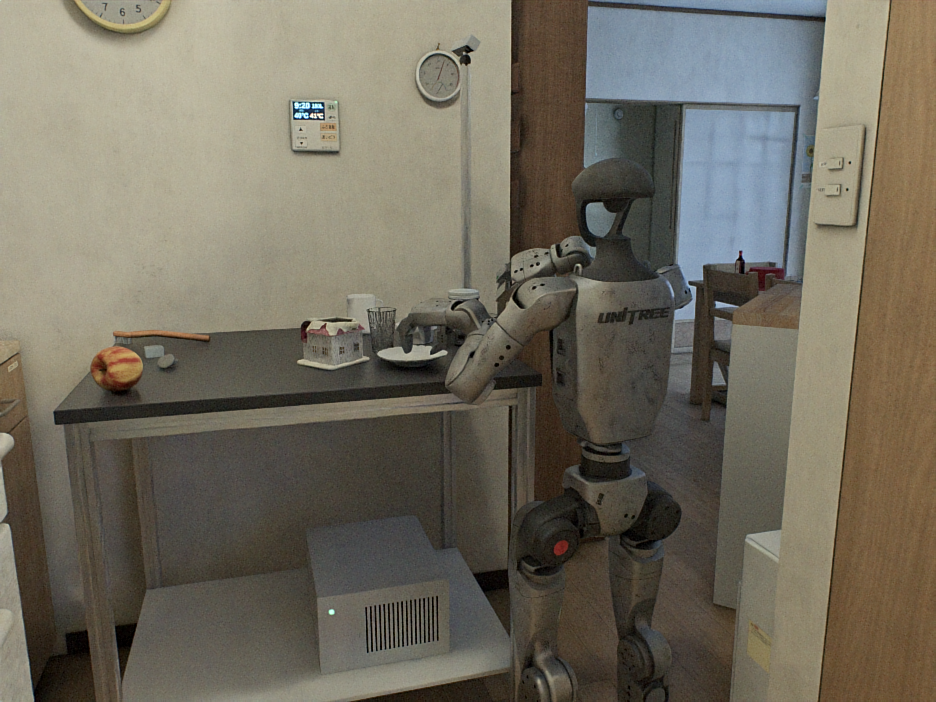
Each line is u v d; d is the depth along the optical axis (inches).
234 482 83.90
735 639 59.67
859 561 39.60
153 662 66.16
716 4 207.81
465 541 93.23
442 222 84.58
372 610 64.34
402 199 82.85
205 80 75.18
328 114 78.25
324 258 81.79
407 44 79.79
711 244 229.86
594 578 98.05
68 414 49.57
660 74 213.47
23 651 38.49
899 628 37.31
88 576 52.36
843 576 40.78
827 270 40.57
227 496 83.99
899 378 36.40
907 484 36.32
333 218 81.22
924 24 33.90
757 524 87.39
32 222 73.45
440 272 85.65
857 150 37.70
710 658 81.09
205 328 79.83
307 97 78.10
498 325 48.90
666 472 135.01
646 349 50.05
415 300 85.49
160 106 74.53
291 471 85.44
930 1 33.53
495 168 85.03
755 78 221.84
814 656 43.37
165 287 77.94
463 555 93.54
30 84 71.15
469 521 92.84
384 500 89.22
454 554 85.66
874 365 37.84
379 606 64.43
